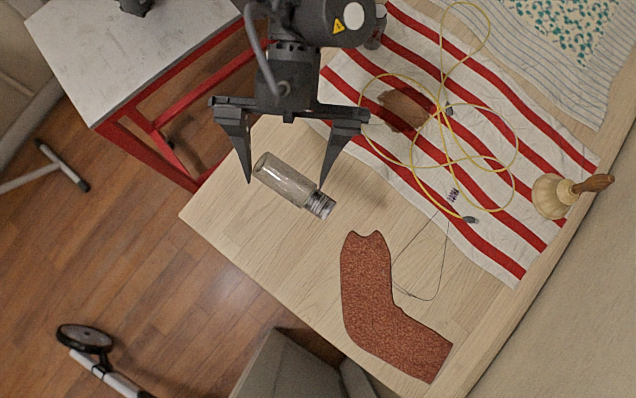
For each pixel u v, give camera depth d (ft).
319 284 2.113
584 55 2.335
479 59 2.322
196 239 4.930
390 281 2.105
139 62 2.217
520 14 2.379
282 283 2.114
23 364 4.648
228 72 4.577
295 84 1.081
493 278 2.112
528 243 2.139
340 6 1.082
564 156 2.224
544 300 2.012
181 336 4.733
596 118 2.262
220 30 2.282
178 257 4.893
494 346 2.051
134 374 4.650
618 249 1.691
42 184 5.050
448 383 2.021
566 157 2.223
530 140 2.240
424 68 2.312
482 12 2.375
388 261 2.121
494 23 2.368
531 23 2.369
